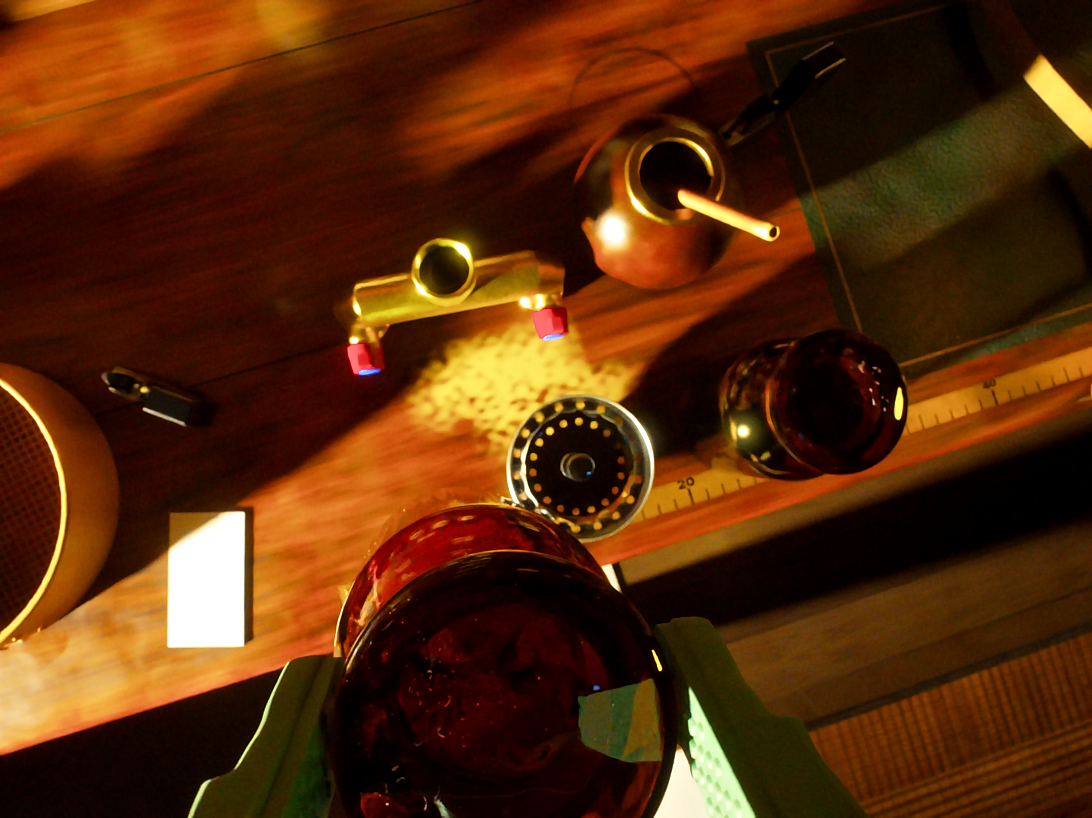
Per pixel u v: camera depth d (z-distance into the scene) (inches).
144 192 16.13
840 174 16.93
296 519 15.77
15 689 15.22
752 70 17.02
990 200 17.07
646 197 13.21
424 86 16.61
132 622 15.44
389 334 16.16
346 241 16.26
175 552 15.54
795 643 51.38
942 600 52.12
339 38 16.60
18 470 15.04
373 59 16.60
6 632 13.50
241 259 16.12
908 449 16.53
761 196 16.80
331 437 15.93
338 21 16.63
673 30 17.00
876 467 16.47
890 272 16.81
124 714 15.36
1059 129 17.29
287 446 15.87
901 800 50.73
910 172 17.02
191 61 16.40
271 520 15.74
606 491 15.63
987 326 16.83
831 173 16.92
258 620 15.57
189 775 48.75
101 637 15.38
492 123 16.62
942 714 51.31
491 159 16.56
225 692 49.28
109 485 15.26
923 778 50.92
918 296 16.80
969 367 16.75
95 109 16.21
